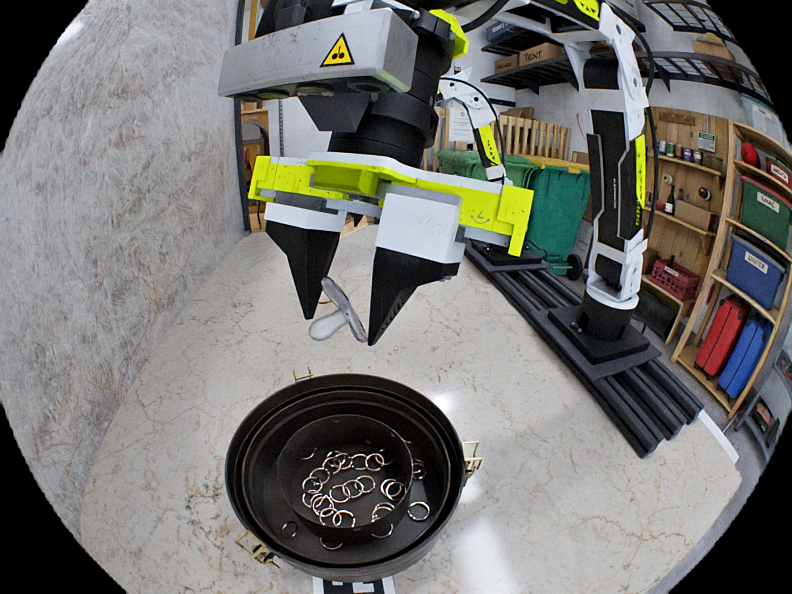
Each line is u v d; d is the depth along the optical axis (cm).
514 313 58.7
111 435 25.9
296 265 18.7
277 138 343.9
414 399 31.2
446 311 59.5
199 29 49.0
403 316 57.8
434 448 28.1
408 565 18.2
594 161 31.5
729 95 84.6
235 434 24.0
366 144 14.8
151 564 12.6
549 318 50.0
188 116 55.3
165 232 50.5
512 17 20.0
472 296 65.1
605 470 26.1
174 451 27.3
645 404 32.6
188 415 32.9
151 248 45.4
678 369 142.6
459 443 24.6
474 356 47.1
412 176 15.4
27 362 13.4
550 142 316.7
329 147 16.1
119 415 29.5
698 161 131.0
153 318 45.0
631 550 15.5
